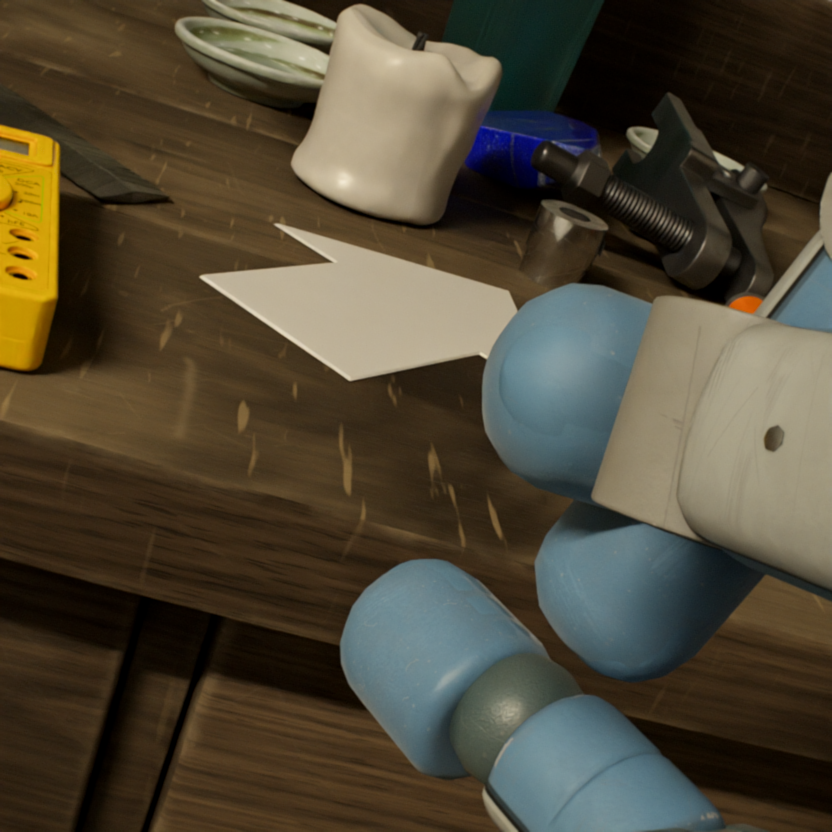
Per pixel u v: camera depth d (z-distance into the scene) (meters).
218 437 0.329
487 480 0.360
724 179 0.656
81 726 0.392
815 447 0.099
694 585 0.152
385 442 0.359
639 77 0.911
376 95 0.517
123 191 0.454
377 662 0.178
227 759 0.401
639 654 0.156
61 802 0.405
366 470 0.341
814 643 0.345
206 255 0.438
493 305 0.490
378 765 0.405
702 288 0.626
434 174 0.539
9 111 0.491
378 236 0.522
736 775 0.416
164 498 0.313
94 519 0.314
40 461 0.306
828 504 0.097
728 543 0.109
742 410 0.108
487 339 0.455
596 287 0.148
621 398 0.139
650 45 0.901
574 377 0.138
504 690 0.166
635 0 0.887
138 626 0.406
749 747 0.411
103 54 0.631
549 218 0.529
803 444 0.100
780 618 0.346
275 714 0.394
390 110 0.519
